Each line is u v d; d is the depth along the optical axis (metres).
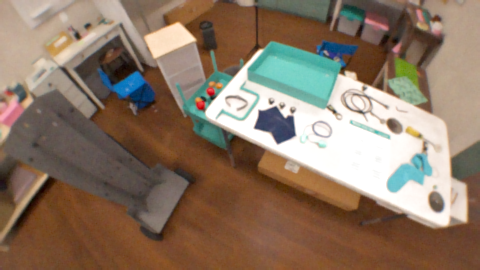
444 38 1.165
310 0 2.567
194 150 1.588
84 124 0.627
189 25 2.945
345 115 0.822
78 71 1.874
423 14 1.442
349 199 1.142
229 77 1.460
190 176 1.294
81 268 0.997
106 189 0.826
